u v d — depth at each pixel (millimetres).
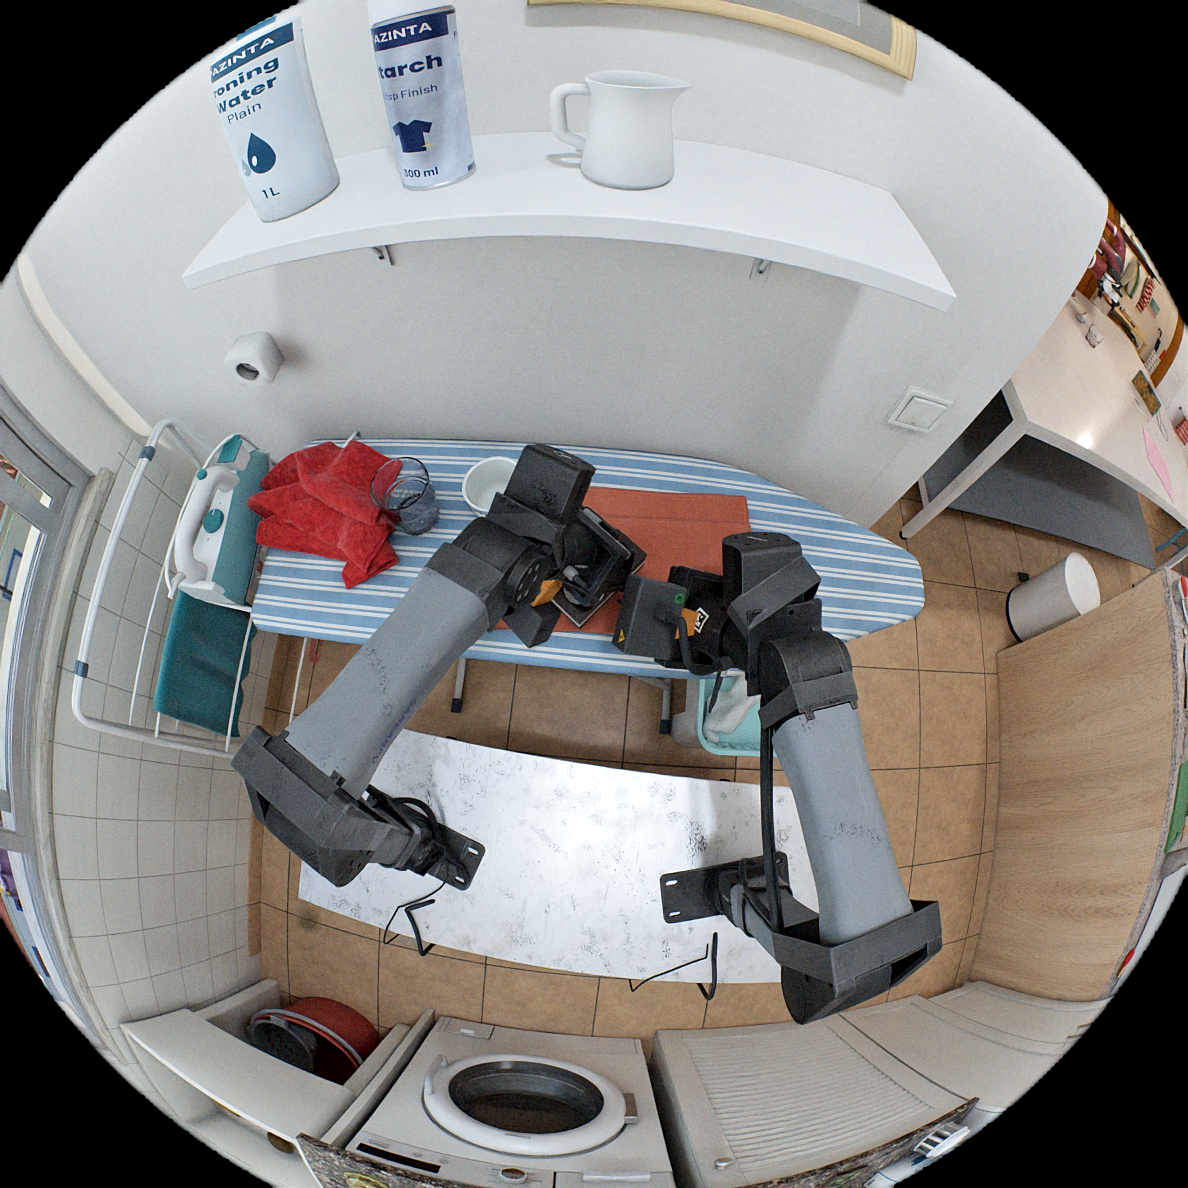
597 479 740
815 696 343
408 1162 438
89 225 253
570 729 1487
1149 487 905
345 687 325
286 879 1319
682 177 286
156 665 934
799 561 405
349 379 667
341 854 299
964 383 517
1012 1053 460
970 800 1376
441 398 710
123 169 198
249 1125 544
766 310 499
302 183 262
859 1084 690
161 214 317
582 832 687
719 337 552
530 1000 1223
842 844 290
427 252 460
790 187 290
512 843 682
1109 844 724
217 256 278
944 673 1521
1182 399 913
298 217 285
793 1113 640
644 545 704
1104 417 978
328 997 1190
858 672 1530
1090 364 1069
